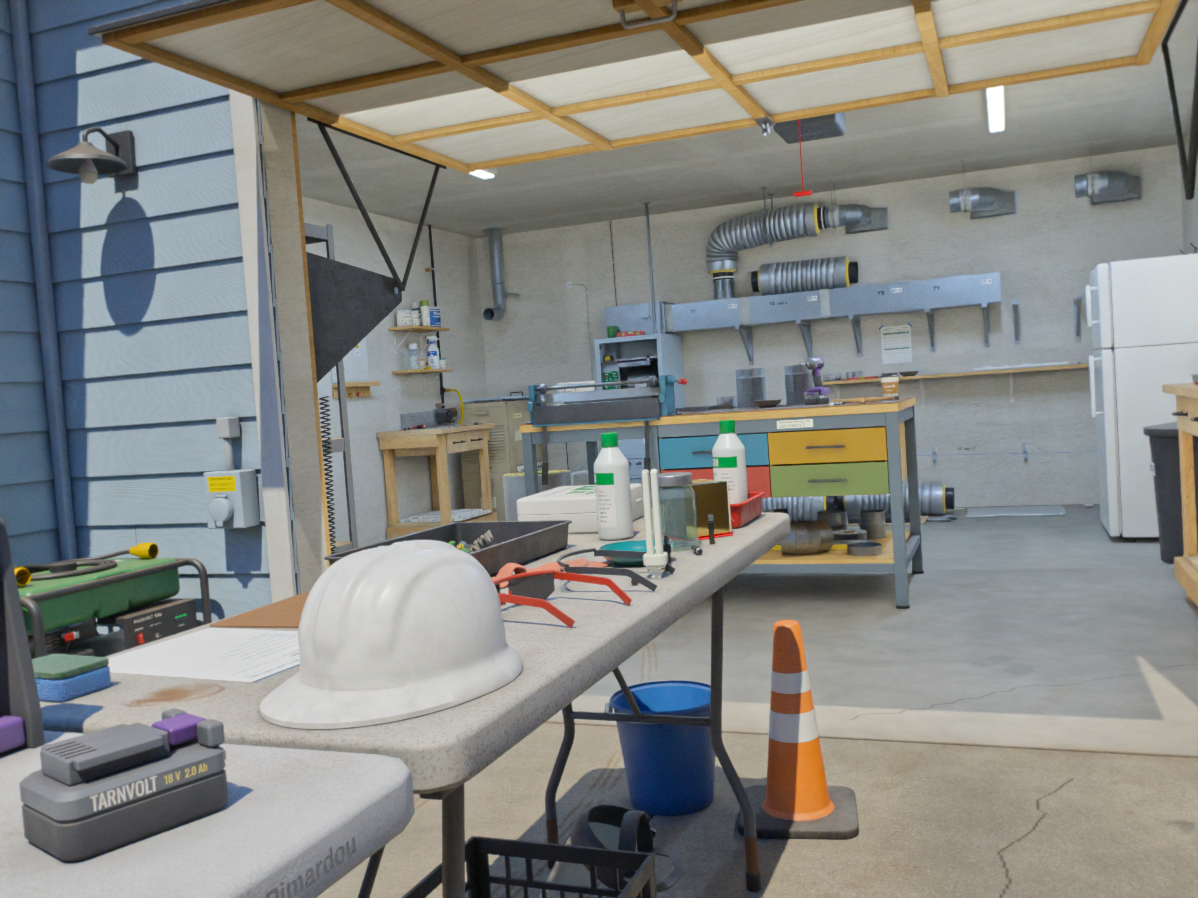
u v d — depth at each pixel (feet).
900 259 26.098
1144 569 16.783
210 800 2.461
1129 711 10.080
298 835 2.315
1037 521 22.721
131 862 2.231
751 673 12.318
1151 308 18.839
